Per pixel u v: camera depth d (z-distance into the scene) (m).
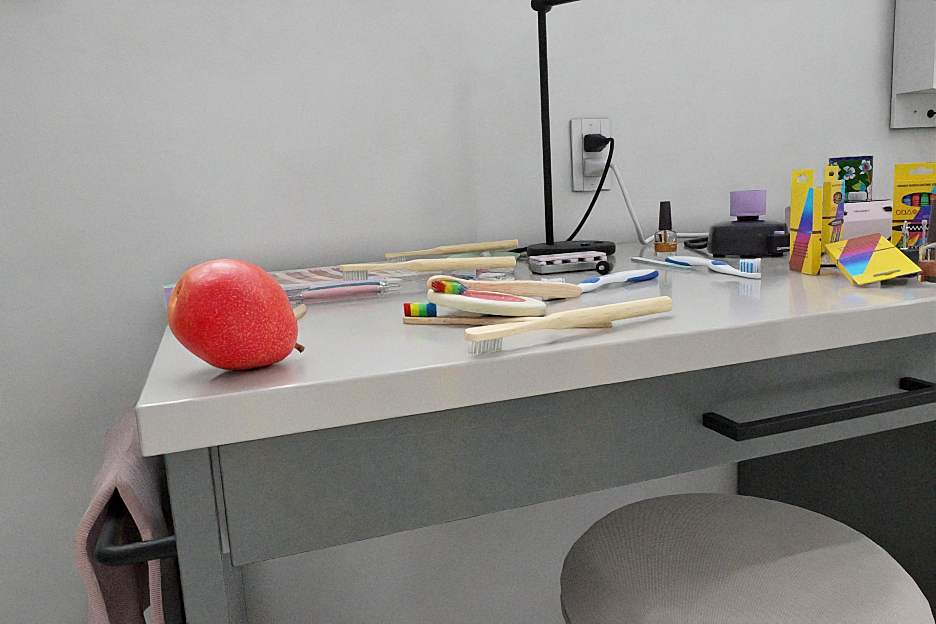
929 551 1.013
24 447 0.978
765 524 0.782
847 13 1.321
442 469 0.485
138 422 0.399
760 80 1.280
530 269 0.897
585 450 0.520
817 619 0.616
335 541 0.467
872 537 1.103
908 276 0.697
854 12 1.326
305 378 0.439
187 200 1.000
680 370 0.513
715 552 0.726
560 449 0.513
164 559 0.611
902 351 0.609
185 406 0.406
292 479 0.452
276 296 0.456
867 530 1.110
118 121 0.959
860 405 0.548
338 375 0.441
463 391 0.460
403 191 1.098
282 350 0.464
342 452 0.460
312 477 0.456
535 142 1.157
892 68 1.374
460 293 0.593
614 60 1.182
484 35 1.105
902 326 0.577
